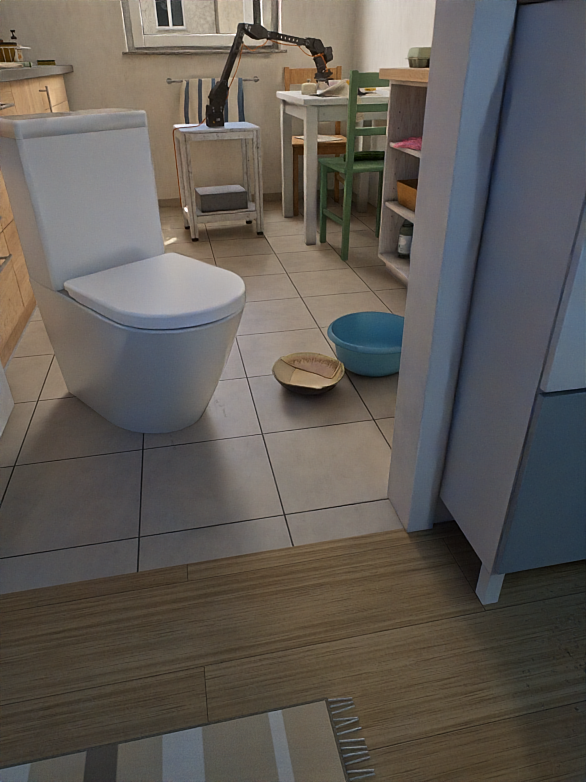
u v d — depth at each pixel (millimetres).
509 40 775
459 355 1029
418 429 1110
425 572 1150
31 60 3451
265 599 1098
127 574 1156
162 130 3791
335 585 1125
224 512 1310
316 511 1309
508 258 860
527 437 869
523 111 783
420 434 1108
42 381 1859
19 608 1088
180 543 1228
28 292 2085
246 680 956
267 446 1531
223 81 3039
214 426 1617
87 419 1658
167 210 3944
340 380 1837
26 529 1271
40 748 866
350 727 886
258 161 3145
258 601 1094
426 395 1060
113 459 1490
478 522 1057
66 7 3355
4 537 1251
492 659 983
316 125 2850
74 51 3472
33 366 1951
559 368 793
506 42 775
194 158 3919
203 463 1470
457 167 851
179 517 1298
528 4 747
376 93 2974
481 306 956
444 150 873
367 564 1170
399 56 3070
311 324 2226
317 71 3333
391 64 3189
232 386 1813
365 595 1103
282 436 1570
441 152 884
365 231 3399
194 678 960
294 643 1015
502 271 881
